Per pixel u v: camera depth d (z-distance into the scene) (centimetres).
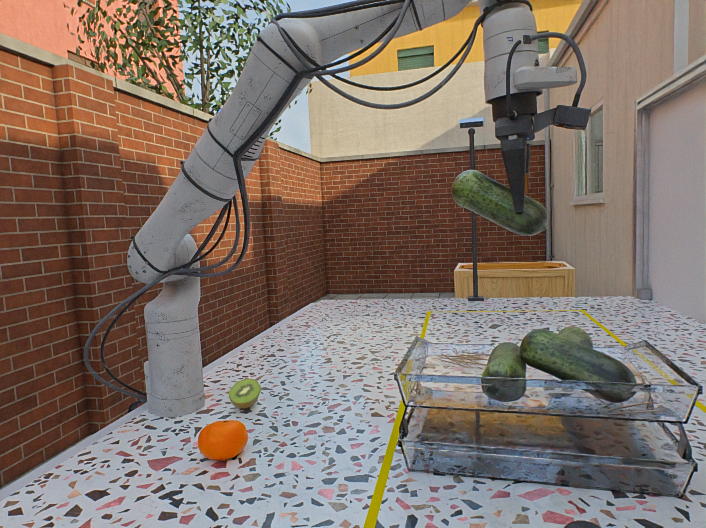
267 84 65.8
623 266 379.7
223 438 66.8
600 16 422.1
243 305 477.2
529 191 684.6
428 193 716.1
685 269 142.3
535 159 678.4
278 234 543.7
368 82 738.0
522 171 62.0
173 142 368.5
